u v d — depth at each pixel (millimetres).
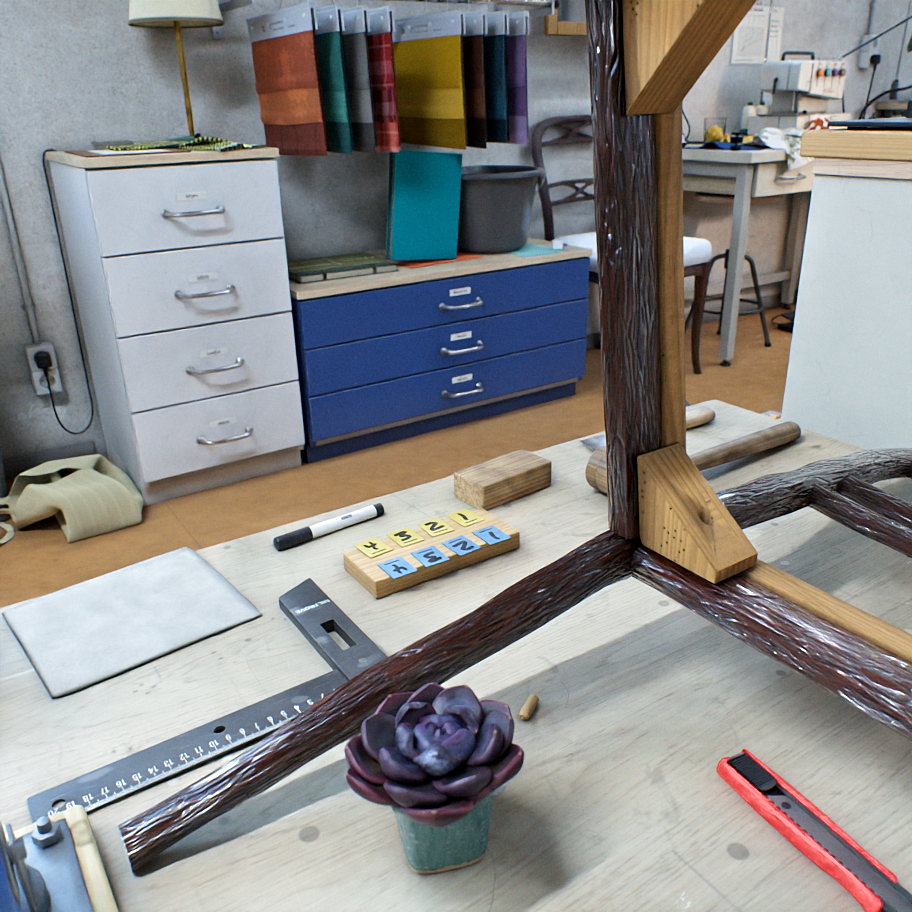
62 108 2149
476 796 420
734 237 2977
